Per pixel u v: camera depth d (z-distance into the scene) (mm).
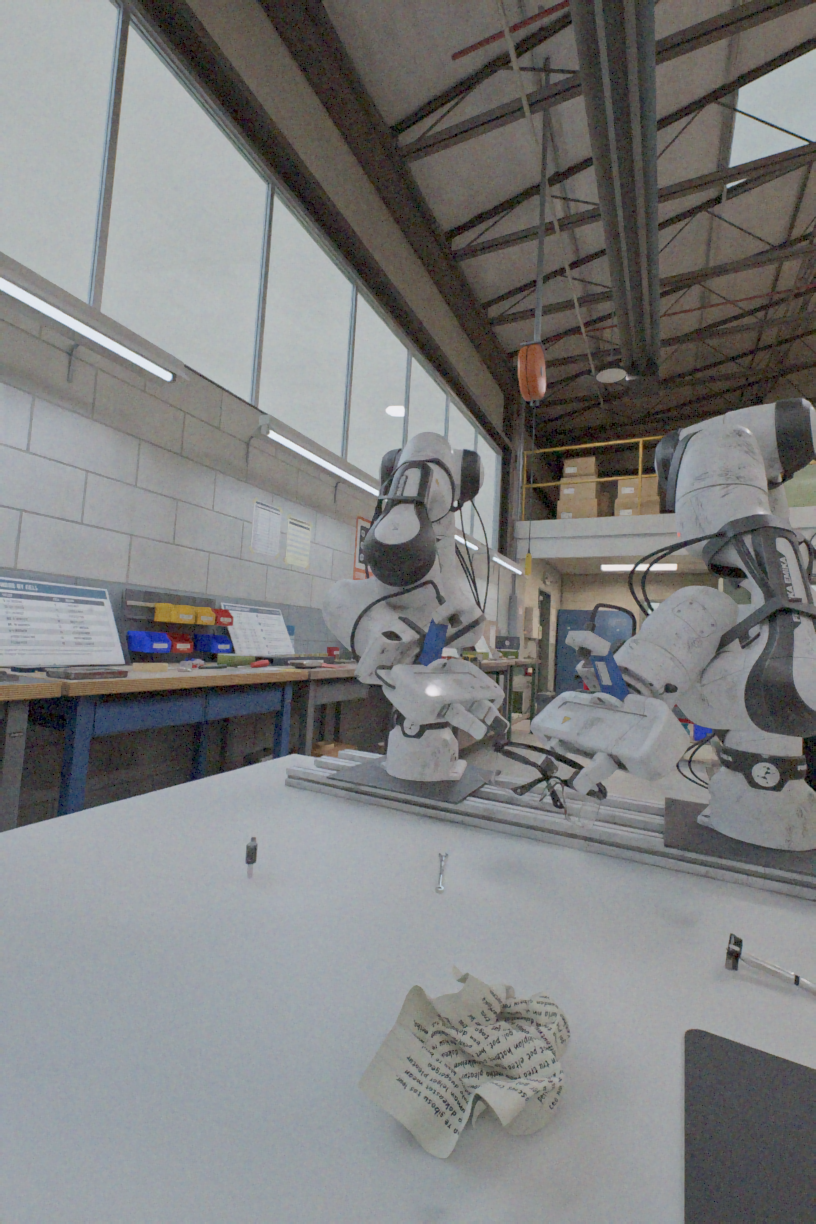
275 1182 321
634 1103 391
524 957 567
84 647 1834
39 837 811
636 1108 387
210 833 864
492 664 4615
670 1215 315
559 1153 349
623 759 528
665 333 7260
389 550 673
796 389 9420
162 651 2062
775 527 615
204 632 2421
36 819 1831
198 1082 389
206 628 2431
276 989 495
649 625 647
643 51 2979
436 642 676
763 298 6819
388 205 4256
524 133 4320
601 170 3696
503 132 4295
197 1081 390
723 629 630
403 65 3733
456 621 662
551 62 3870
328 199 3304
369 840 871
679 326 7149
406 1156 342
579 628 10124
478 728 600
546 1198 320
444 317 5396
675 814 953
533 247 5436
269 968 525
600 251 5719
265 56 2986
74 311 1571
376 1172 330
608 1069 422
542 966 553
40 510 1824
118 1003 465
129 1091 378
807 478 6454
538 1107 362
